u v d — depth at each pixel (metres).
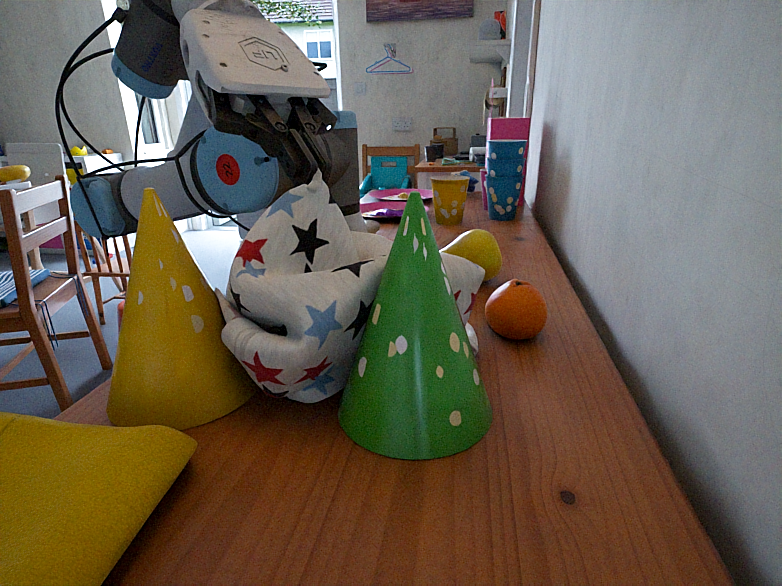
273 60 0.388
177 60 0.494
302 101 0.399
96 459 0.245
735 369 0.261
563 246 0.764
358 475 0.279
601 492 0.265
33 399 1.877
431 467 0.285
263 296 0.312
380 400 0.295
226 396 0.338
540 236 0.812
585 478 0.275
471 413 0.303
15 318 1.567
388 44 3.088
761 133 0.248
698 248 0.309
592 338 0.444
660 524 0.244
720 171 0.287
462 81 3.297
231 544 0.236
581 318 0.487
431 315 0.288
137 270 0.317
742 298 0.257
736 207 0.267
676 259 0.341
